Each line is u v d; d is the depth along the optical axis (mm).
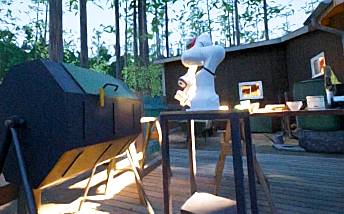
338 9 2771
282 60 5629
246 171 2156
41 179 663
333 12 2795
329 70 1360
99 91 785
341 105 1191
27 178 646
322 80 2913
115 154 1086
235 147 738
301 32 3959
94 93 768
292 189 1646
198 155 3033
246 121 1026
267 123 5666
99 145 802
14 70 798
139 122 1139
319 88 2912
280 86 5604
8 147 729
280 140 3577
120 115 950
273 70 5717
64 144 621
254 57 5984
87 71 932
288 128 4382
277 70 5669
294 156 2736
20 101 761
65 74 754
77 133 676
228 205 966
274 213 1188
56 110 652
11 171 754
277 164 2377
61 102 642
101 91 783
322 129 2875
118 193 1694
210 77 985
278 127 5553
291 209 1326
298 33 4119
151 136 2289
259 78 5876
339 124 2839
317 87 2925
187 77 1627
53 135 650
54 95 662
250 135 1010
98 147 811
